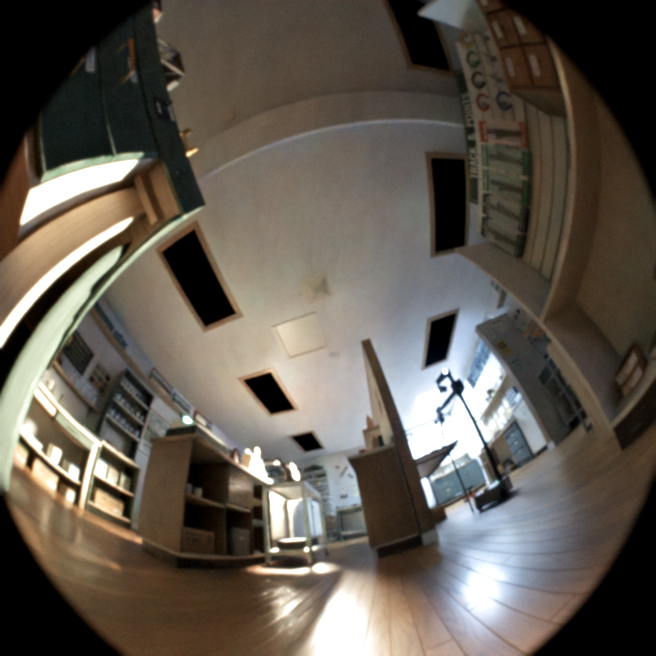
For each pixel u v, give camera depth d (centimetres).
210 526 109.0
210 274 222.1
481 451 323.2
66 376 102.7
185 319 252.2
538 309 50.2
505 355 221.4
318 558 158.5
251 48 70.5
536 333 120.7
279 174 170.3
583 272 33.9
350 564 104.9
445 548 66.6
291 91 115.1
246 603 35.4
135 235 33.5
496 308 272.6
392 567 70.4
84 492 65.9
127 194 22.6
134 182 24.7
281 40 69.9
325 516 475.9
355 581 61.6
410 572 53.2
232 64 79.4
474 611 10.5
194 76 74.7
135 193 24.9
